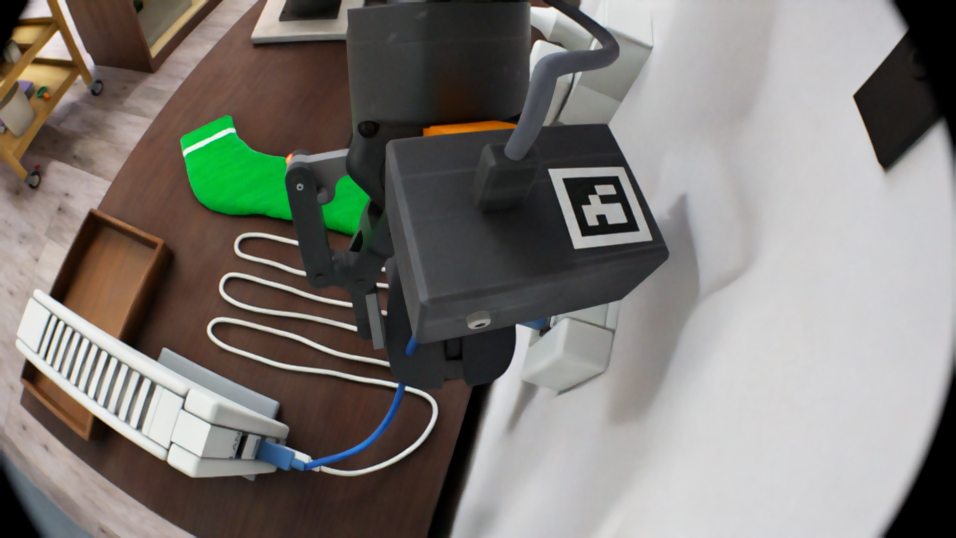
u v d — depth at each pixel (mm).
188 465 159
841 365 54
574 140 123
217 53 475
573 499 145
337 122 451
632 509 105
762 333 81
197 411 171
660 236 114
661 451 105
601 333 166
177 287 356
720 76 129
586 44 242
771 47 96
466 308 105
